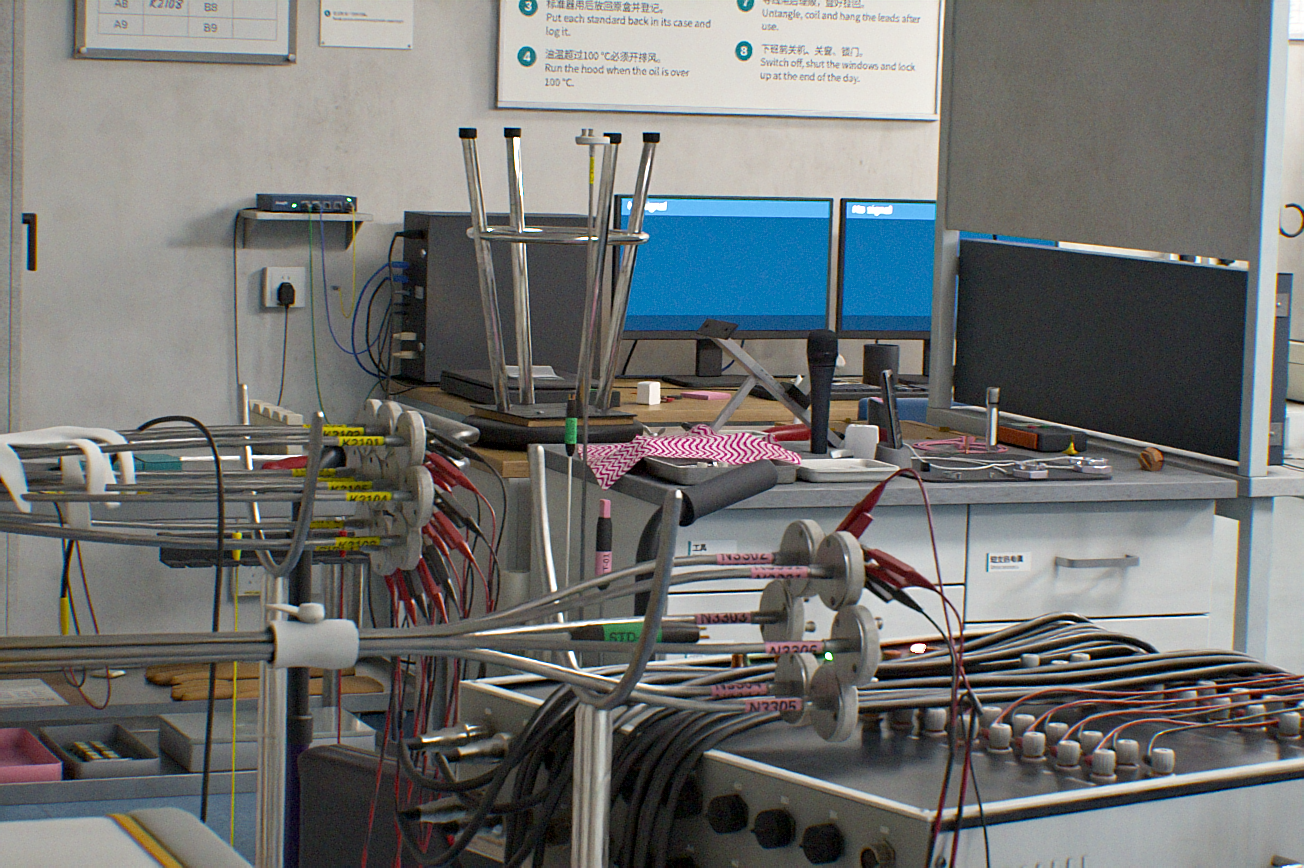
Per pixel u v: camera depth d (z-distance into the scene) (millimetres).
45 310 6876
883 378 4483
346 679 4823
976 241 5368
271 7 6974
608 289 7353
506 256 6995
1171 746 2012
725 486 3090
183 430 2408
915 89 7574
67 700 4682
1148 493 4458
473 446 4918
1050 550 4449
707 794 1925
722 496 3084
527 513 4755
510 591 4519
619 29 7281
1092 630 2313
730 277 7241
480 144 7202
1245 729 2069
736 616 1887
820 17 7463
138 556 7008
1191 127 4700
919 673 2191
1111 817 1859
